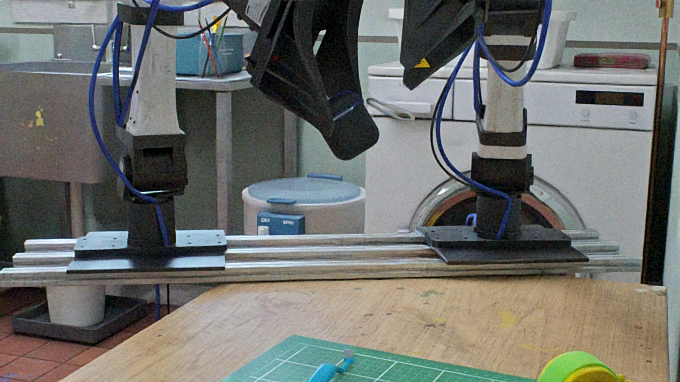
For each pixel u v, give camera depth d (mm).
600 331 1015
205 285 3356
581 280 1208
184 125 3264
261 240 1321
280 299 1111
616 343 978
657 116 2251
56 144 2749
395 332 1002
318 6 796
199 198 3298
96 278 1156
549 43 2176
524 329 1018
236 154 3218
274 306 1084
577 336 998
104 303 3164
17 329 3061
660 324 1041
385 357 920
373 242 1348
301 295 1127
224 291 1139
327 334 993
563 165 2133
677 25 2673
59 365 2823
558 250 1256
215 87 2531
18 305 3380
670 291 1626
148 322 3217
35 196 3533
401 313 1066
